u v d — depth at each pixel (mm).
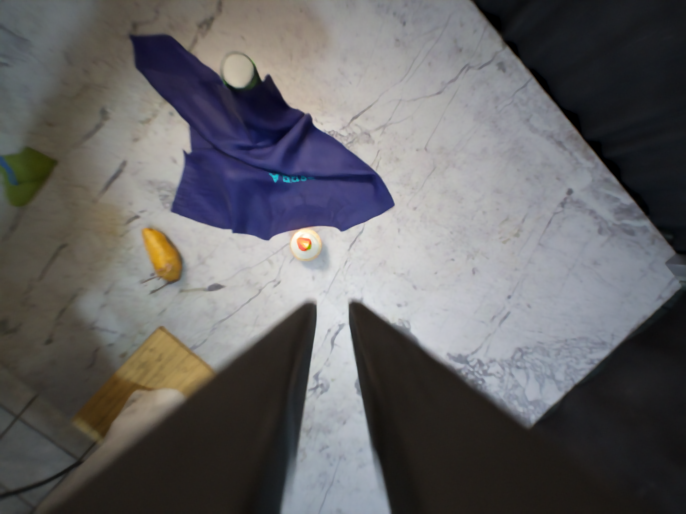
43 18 489
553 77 526
